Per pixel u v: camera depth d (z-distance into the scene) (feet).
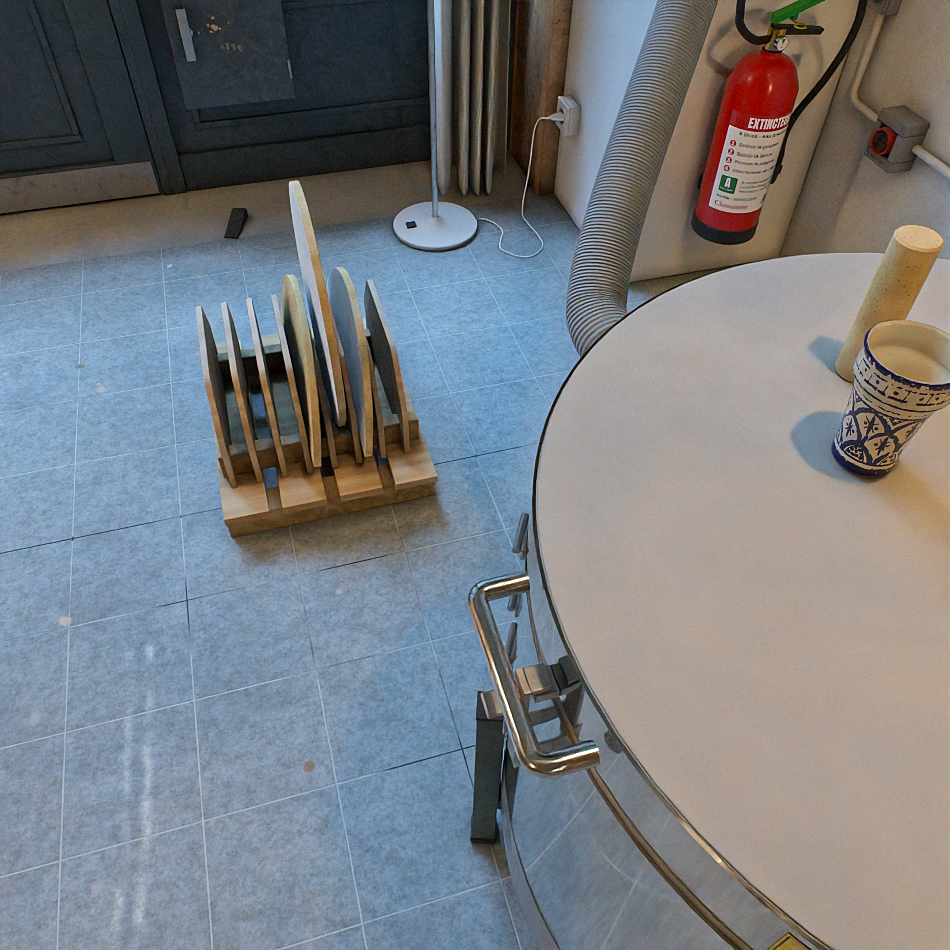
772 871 1.626
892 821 1.694
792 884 1.611
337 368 4.858
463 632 5.137
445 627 5.159
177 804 4.409
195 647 5.039
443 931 4.023
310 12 7.727
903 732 1.823
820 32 5.871
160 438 6.212
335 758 4.590
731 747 1.795
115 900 4.093
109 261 7.733
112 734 4.663
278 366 6.274
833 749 1.795
